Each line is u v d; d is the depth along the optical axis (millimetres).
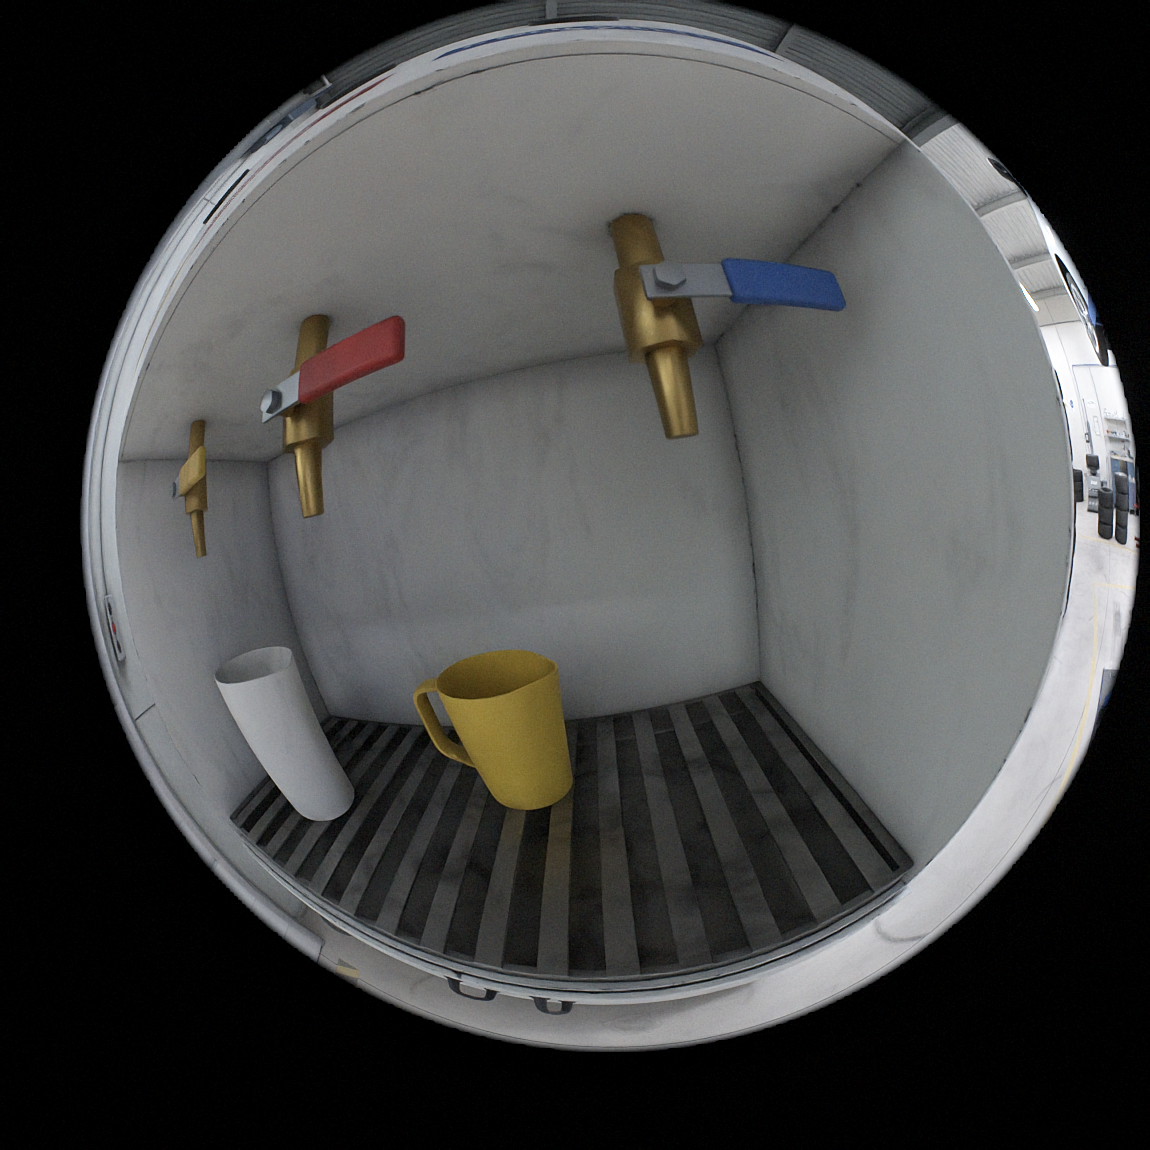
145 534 103
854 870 134
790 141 84
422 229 141
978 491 114
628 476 464
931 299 106
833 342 218
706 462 467
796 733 345
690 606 480
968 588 125
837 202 132
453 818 311
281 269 100
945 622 145
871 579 229
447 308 248
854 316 183
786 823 212
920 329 127
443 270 193
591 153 111
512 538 464
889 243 114
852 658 257
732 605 482
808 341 250
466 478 457
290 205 55
